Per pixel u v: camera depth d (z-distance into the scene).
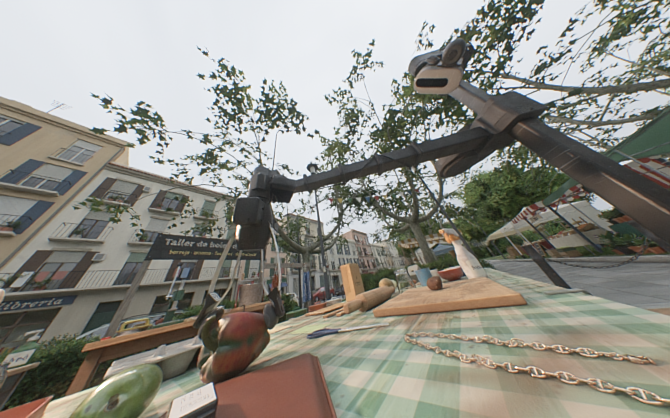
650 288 1.852
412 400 0.096
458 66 0.368
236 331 0.196
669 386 0.072
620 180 0.237
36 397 1.607
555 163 0.301
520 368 0.098
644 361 0.086
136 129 3.805
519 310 0.199
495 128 0.369
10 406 1.478
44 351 1.732
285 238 6.196
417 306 0.288
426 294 0.380
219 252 1.687
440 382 0.106
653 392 0.071
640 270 2.611
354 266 0.907
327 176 0.414
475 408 0.082
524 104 0.338
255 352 0.205
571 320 0.148
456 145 0.387
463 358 0.127
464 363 0.120
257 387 0.126
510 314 0.193
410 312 0.292
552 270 1.999
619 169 0.245
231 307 3.172
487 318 0.196
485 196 20.604
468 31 3.772
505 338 0.142
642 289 1.873
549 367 0.098
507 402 0.082
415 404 0.093
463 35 3.860
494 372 0.104
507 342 0.130
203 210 15.133
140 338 0.877
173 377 0.236
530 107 0.330
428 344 0.156
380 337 0.212
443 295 0.320
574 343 0.115
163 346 0.260
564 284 1.907
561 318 0.155
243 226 0.265
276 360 0.213
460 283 0.438
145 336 0.855
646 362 0.087
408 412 0.089
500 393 0.088
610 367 0.089
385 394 0.106
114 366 0.245
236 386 0.135
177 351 0.269
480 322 0.189
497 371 0.105
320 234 4.463
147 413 0.150
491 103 0.369
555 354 0.108
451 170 0.476
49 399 0.152
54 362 1.731
